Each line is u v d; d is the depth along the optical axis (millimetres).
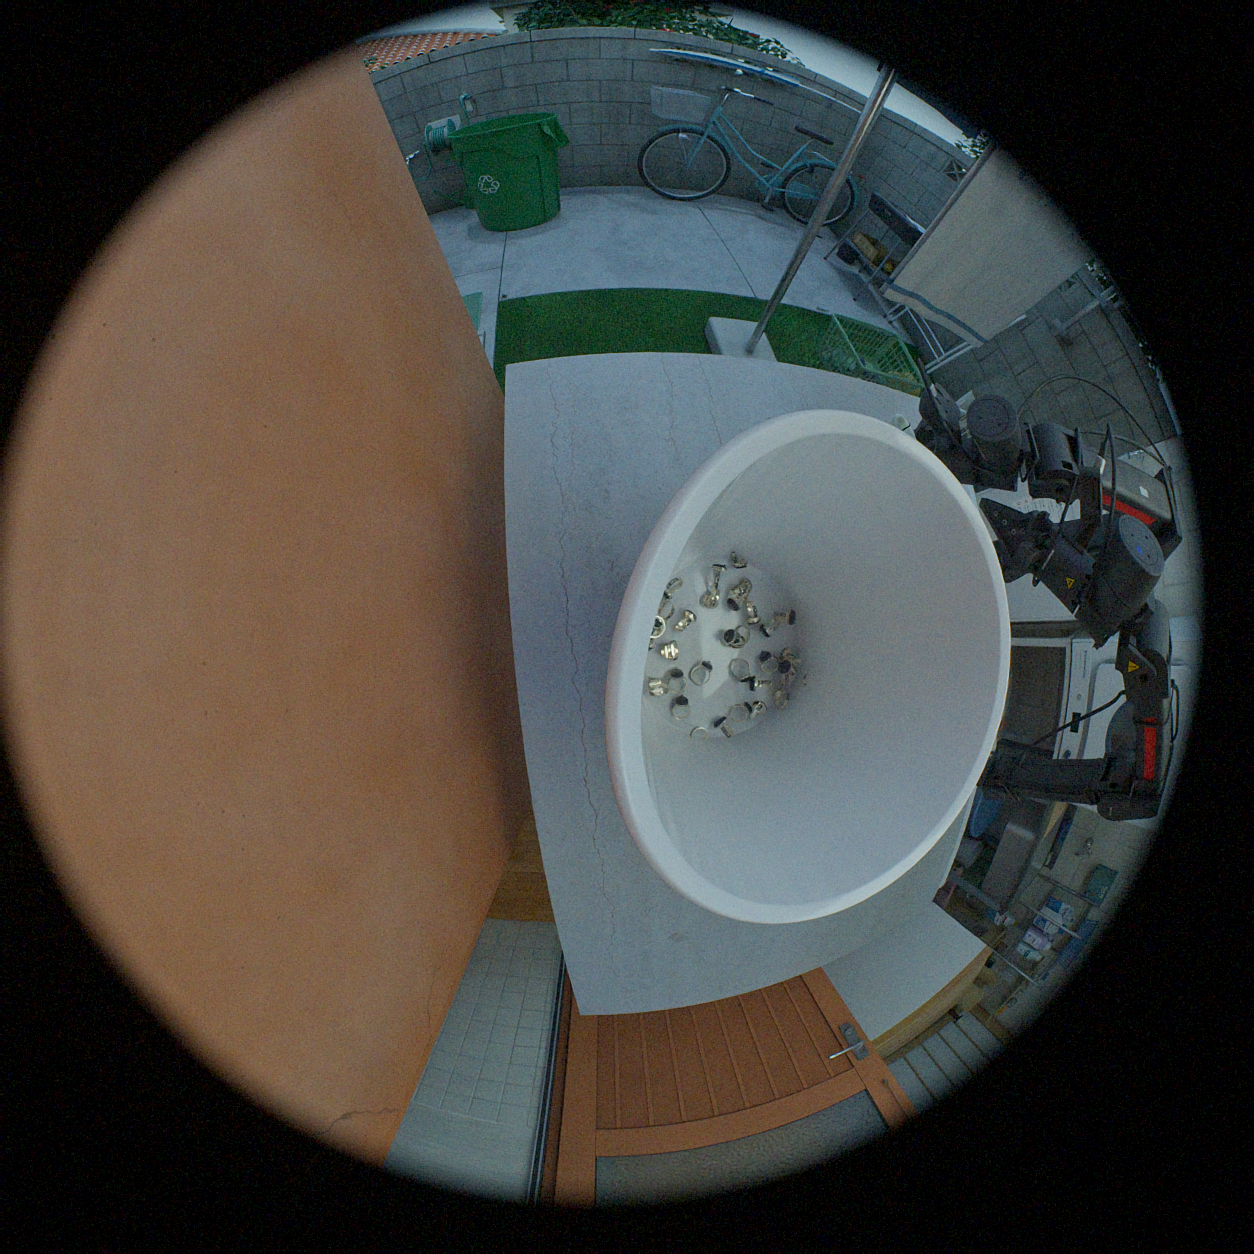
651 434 396
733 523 258
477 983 688
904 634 216
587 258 1262
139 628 62
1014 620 701
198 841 63
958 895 835
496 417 781
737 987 339
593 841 368
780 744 311
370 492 285
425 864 275
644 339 1217
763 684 354
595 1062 355
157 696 68
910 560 190
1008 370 618
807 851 161
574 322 1239
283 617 172
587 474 394
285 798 139
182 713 82
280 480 167
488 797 502
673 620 380
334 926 125
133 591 59
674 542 124
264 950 61
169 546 82
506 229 1274
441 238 1310
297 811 145
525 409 401
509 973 761
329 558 226
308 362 170
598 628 384
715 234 1279
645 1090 237
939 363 1009
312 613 203
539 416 400
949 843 345
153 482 66
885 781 178
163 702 71
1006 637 117
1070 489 95
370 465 282
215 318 69
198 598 103
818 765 248
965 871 787
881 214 625
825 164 630
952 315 523
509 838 555
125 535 52
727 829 186
